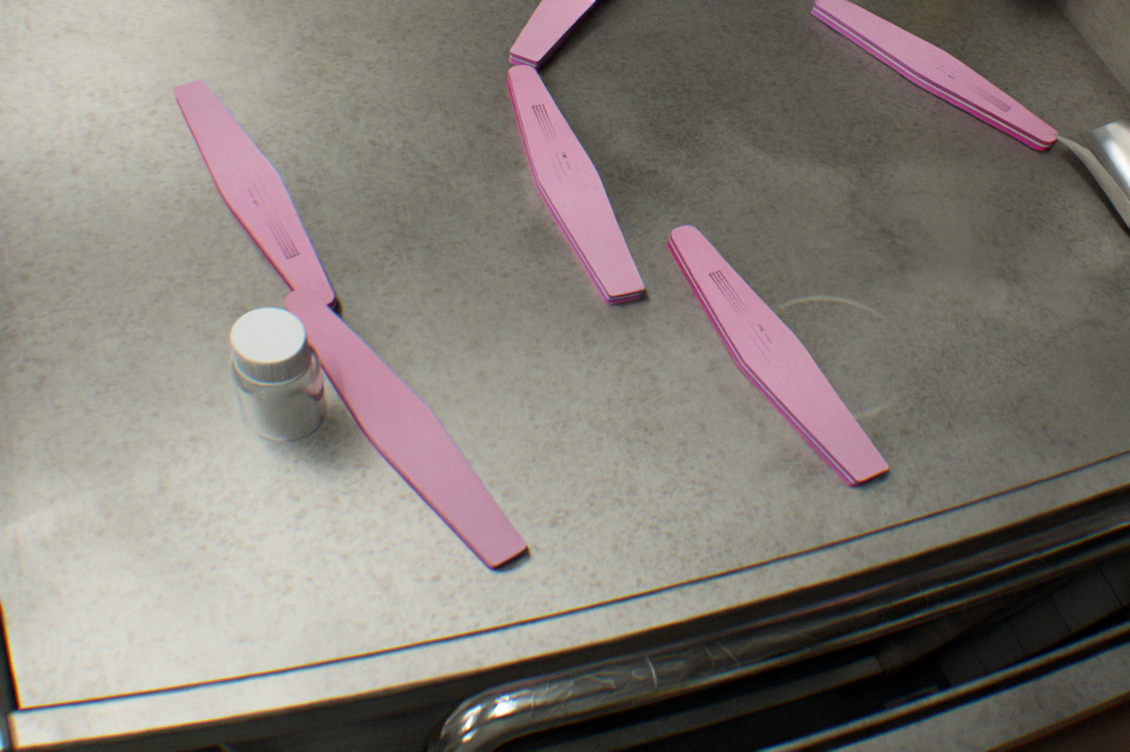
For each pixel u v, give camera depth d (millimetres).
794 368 610
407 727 838
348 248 626
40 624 441
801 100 771
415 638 478
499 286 628
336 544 504
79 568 465
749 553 539
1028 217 731
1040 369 648
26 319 552
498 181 679
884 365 634
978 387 633
